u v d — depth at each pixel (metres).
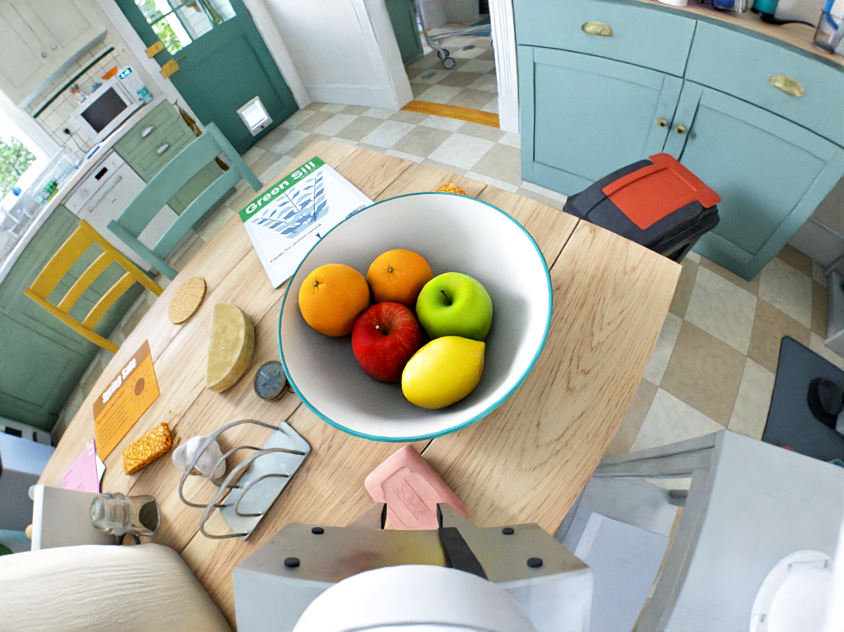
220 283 0.507
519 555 0.104
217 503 0.316
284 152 2.262
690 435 0.780
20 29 0.664
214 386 0.375
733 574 0.162
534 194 1.420
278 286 0.460
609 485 0.683
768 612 0.123
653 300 0.314
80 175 1.195
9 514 0.655
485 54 2.428
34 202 1.299
